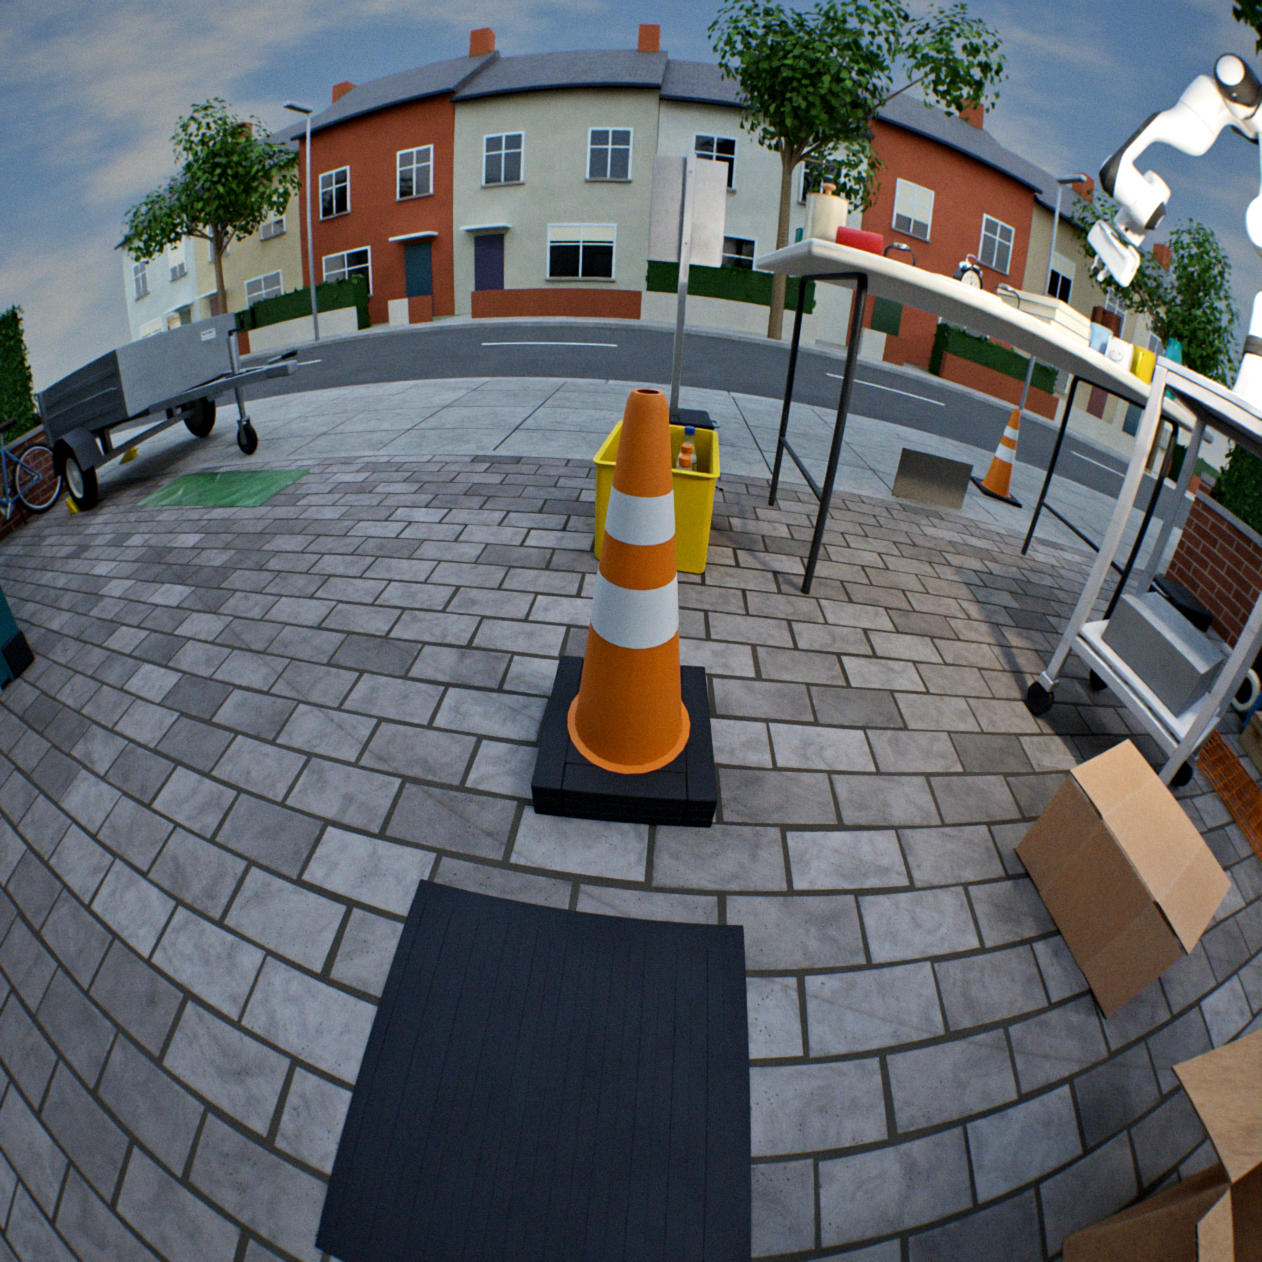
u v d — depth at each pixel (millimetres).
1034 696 892
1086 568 1646
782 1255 272
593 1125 382
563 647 994
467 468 1786
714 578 1243
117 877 443
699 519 1171
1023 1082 361
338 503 1523
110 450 1724
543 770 678
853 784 757
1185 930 303
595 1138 371
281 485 1674
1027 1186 258
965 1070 395
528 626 1039
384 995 456
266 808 620
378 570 1185
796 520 1581
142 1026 312
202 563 1184
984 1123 337
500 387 3071
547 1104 395
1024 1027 416
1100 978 410
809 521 1590
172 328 1767
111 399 1414
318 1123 324
